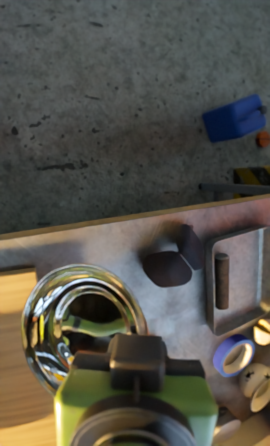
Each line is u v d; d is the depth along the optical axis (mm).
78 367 153
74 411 118
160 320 407
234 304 458
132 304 236
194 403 118
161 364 127
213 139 1330
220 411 501
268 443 543
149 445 98
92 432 105
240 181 1422
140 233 360
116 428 104
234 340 467
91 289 262
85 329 259
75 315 267
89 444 105
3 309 295
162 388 127
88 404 119
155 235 369
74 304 269
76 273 260
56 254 322
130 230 353
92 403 120
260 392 508
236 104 1098
